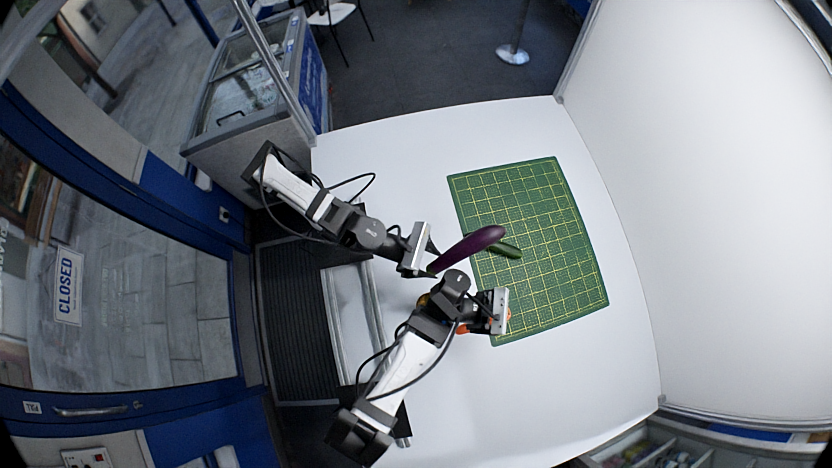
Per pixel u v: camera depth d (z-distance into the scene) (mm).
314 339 1565
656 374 708
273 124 1128
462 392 756
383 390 392
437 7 2679
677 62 461
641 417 657
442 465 670
